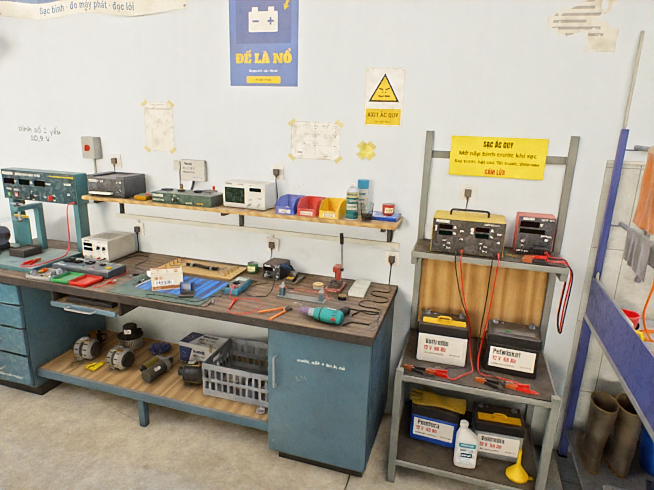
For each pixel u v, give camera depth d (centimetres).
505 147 231.1
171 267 256.2
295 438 233.3
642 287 228.3
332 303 237.9
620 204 222.5
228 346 288.9
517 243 228.0
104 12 281.3
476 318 255.8
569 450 259.5
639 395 159.0
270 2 249.9
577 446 230.6
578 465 225.1
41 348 288.3
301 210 247.9
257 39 256.9
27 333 277.7
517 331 221.4
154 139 292.4
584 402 250.5
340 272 262.0
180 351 298.2
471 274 250.8
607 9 206.0
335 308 231.8
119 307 247.9
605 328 202.0
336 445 226.8
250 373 252.3
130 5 274.0
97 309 249.9
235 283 248.6
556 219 220.2
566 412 250.5
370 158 253.6
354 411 218.9
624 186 220.1
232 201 263.0
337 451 227.5
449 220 222.2
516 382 213.8
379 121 247.7
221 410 251.1
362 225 236.5
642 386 157.4
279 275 267.5
